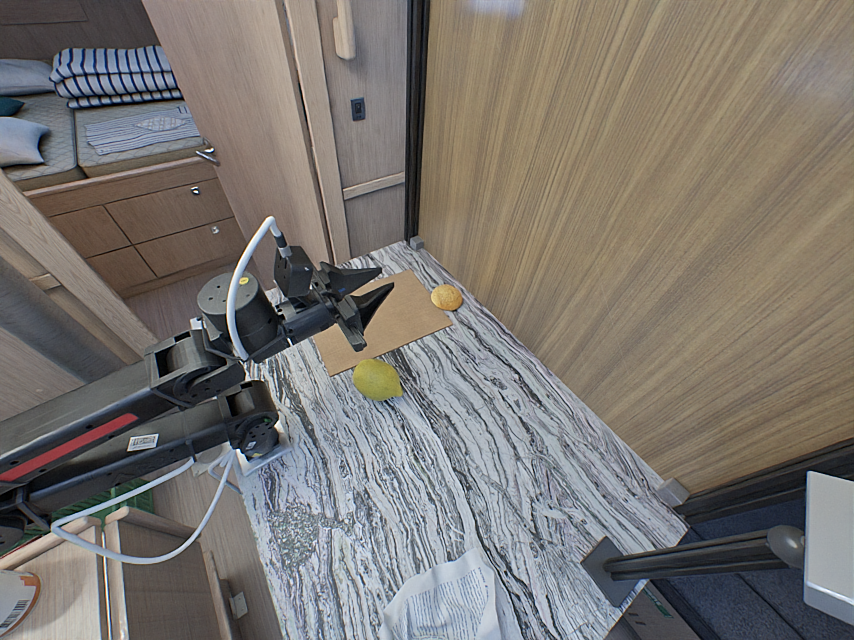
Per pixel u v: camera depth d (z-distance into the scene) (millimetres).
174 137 1661
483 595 455
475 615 446
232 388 489
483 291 794
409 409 635
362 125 929
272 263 1523
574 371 646
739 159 333
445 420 624
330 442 588
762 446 420
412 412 631
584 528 520
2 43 2283
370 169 1033
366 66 837
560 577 479
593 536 513
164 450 417
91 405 336
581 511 535
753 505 430
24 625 530
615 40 379
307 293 383
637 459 592
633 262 464
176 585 726
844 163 280
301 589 458
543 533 513
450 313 797
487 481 558
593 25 391
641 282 466
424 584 449
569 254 547
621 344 533
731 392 425
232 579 1125
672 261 422
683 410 490
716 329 411
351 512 520
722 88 323
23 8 2236
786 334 357
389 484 548
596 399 627
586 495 550
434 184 786
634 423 575
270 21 712
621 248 470
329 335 734
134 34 2593
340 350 710
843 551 219
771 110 302
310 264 364
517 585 471
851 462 331
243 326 352
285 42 729
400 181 1118
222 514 1245
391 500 533
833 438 358
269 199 1180
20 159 1391
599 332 560
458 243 801
